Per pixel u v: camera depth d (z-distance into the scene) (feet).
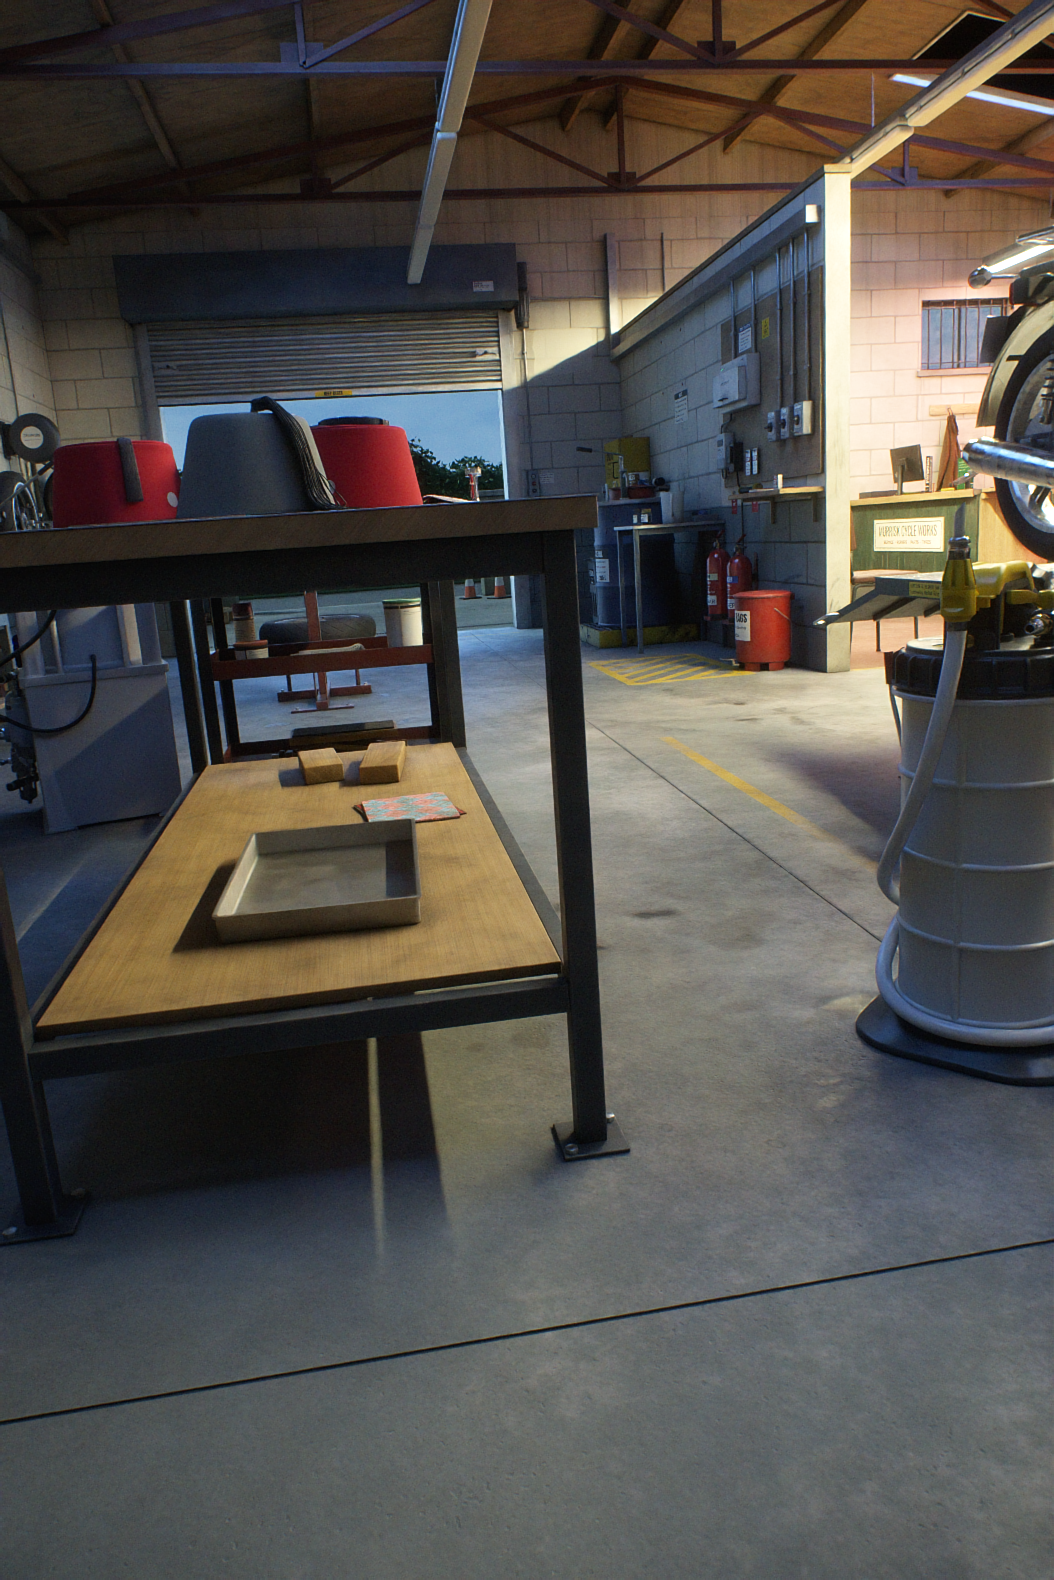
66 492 4.711
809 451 17.932
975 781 4.948
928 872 5.212
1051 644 4.886
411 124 24.368
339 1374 3.528
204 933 5.305
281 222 27.566
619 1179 4.485
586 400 29.725
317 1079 5.501
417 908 5.218
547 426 29.706
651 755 12.684
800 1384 3.359
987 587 4.810
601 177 25.285
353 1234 4.243
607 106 27.832
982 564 5.136
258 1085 5.480
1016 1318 3.568
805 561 18.693
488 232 28.403
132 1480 3.170
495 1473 3.114
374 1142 4.887
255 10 17.454
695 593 24.955
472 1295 3.856
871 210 29.844
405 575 4.096
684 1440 3.183
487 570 4.141
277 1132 5.025
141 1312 3.880
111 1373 3.597
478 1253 4.081
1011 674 4.772
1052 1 14.214
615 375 29.704
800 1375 3.395
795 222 17.143
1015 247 28.598
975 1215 4.102
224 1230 4.322
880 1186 4.319
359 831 6.629
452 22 21.231
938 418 31.412
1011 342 9.954
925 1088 5.024
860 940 6.809
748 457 20.484
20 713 10.934
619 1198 4.358
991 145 27.391
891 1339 3.516
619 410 29.934
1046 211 30.627
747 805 10.191
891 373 30.915
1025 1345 3.451
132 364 27.722
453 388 28.883
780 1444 3.146
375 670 23.020
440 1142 4.851
